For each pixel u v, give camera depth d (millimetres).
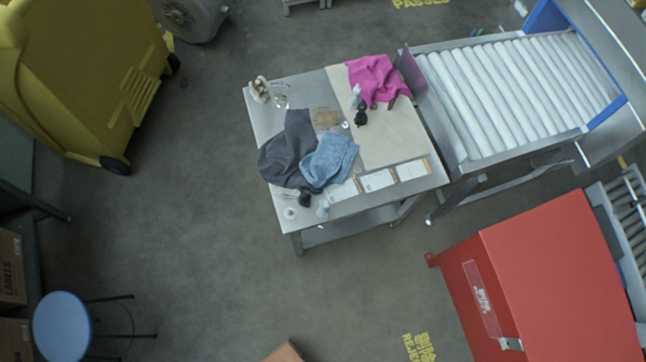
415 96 1346
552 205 1199
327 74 1342
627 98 1018
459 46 1405
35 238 1585
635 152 2071
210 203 1861
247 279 1711
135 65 1716
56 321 1075
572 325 1020
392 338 1611
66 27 1143
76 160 1849
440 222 1848
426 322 1642
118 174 1882
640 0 2452
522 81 1359
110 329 1572
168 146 1989
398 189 1169
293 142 1189
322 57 2267
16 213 1787
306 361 1562
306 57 2264
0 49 861
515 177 1963
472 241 1228
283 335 1609
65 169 1915
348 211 1136
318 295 1690
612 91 1372
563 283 1082
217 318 1629
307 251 1775
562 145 1318
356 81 1306
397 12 2469
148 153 1969
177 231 1794
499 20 2502
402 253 1780
